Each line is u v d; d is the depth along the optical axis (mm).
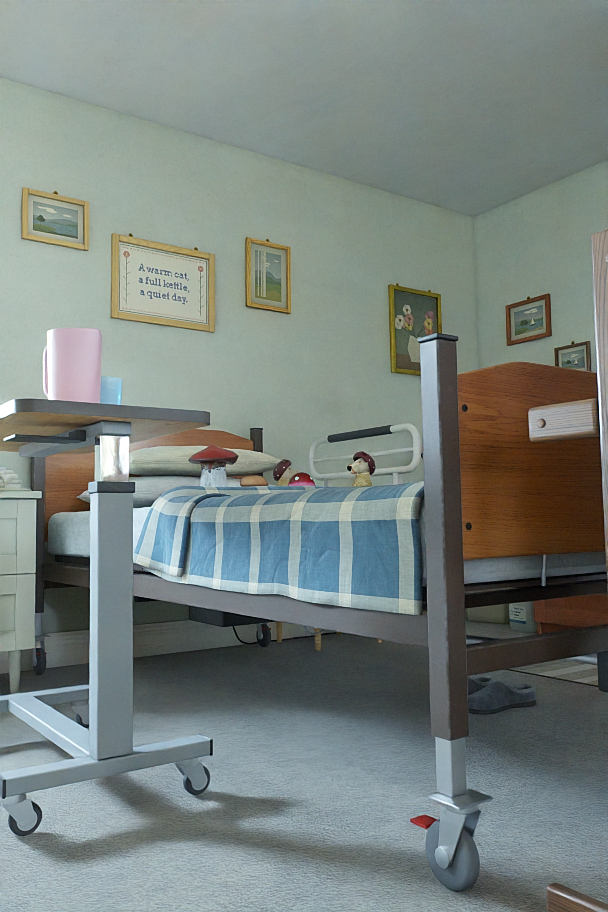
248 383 3525
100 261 3168
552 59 2938
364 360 3925
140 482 2618
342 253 3896
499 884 1141
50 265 3049
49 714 1765
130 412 1454
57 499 2899
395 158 3725
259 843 1300
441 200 4227
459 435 1185
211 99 3177
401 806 1456
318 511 1444
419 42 2820
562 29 2758
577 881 1146
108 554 1452
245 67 2957
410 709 2194
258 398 3549
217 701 2330
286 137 3503
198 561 1822
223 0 2575
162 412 1491
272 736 1943
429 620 1157
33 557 2510
